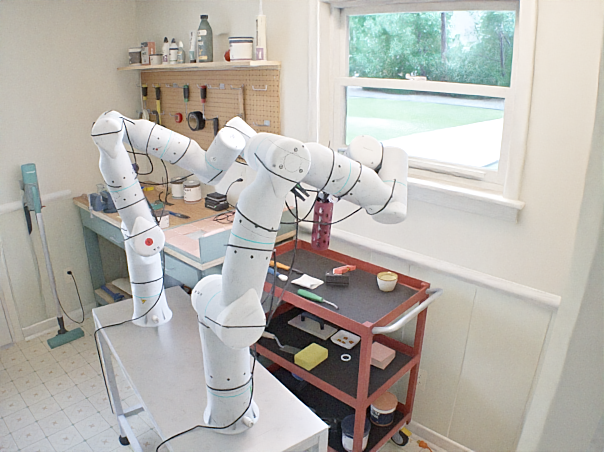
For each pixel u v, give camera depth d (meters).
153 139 1.497
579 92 1.313
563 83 1.341
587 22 1.232
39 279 2.901
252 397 1.267
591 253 0.561
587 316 0.439
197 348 1.593
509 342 1.697
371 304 1.759
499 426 1.807
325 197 1.541
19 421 2.171
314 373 1.876
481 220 1.671
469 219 1.705
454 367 1.905
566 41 1.296
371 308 1.731
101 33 2.819
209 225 2.413
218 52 2.460
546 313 1.565
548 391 0.646
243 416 1.219
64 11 2.599
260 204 1.004
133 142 1.493
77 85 2.797
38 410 2.266
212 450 1.149
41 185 2.782
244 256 1.025
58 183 2.865
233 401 1.190
